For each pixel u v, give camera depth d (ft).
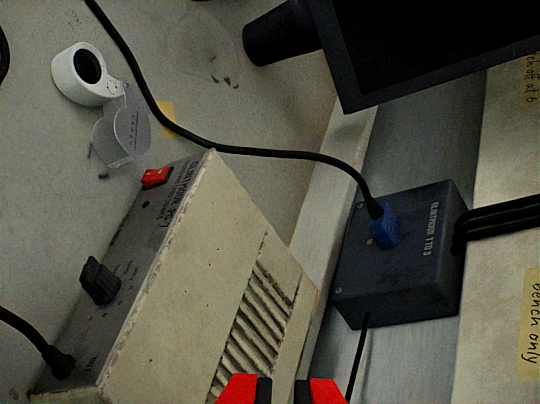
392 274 1.919
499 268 1.780
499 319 1.676
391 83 1.980
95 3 1.771
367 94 2.017
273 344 1.722
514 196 1.921
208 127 2.070
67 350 1.416
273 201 2.263
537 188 1.896
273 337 1.750
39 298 1.485
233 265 1.659
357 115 2.594
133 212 1.673
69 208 1.597
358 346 1.902
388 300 1.918
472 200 2.161
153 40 1.952
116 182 1.730
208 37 2.163
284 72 2.485
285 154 1.910
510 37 1.803
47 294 1.503
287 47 2.233
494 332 1.658
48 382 1.374
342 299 1.968
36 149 1.558
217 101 2.132
